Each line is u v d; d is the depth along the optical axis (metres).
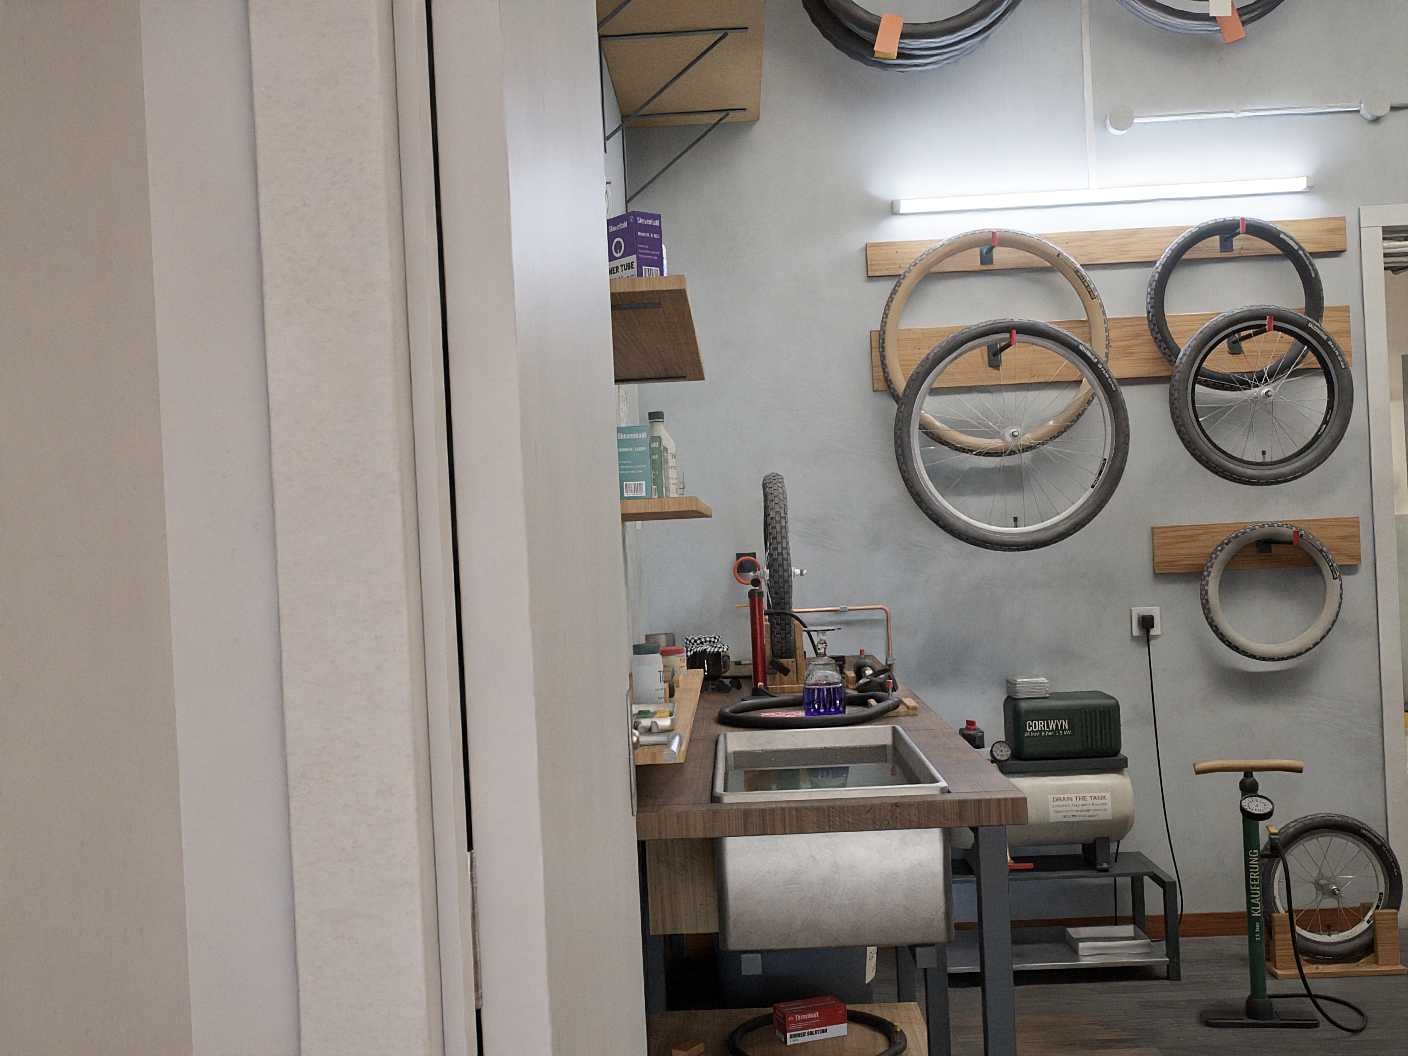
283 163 0.673
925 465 3.991
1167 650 4.190
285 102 0.673
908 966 3.213
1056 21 4.187
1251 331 3.959
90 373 0.615
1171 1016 3.542
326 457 0.673
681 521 4.233
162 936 0.661
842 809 1.977
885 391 4.211
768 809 1.980
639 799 2.085
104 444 0.625
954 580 4.208
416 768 0.679
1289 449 4.175
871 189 4.208
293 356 0.673
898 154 4.204
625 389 3.742
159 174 0.687
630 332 2.380
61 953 0.564
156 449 0.681
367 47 0.671
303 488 0.674
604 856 1.258
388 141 0.709
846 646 4.220
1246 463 3.955
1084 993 3.742
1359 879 4.177
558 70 1.177
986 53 4.194
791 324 4.218
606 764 1.336
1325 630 4.094
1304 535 4.093
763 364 4.222
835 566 4.219
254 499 0.687
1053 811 3.908
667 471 2.538
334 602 0.674
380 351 0.672
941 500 3.978
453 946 0.734
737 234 4.221
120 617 0.633
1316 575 4.175
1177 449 4.185
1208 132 4.175
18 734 0.539
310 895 0.675
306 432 0.674
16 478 0.547
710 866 2.716
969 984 3.860
